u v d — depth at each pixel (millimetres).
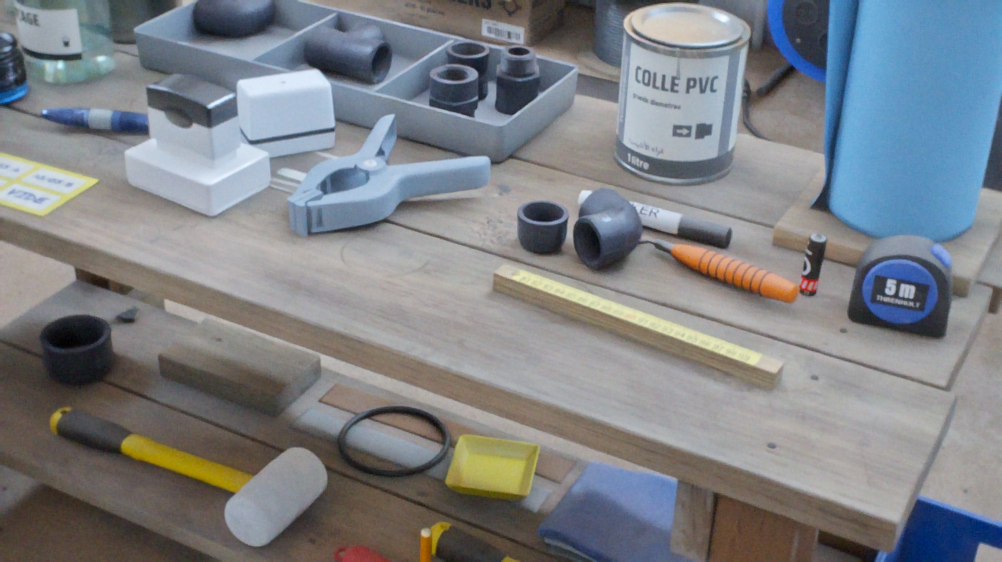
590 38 2907
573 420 968
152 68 1428
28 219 1166
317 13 1494
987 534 1391
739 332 1054
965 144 1097
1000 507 1697
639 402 976
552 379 996
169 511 1421
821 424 961
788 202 1231
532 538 1403
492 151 1269
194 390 1595
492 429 1551
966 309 1091
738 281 1090
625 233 1110
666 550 1358
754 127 2585
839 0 1100
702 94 1209
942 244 1140
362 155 1211
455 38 1425
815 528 1006
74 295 1756
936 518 1411
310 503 1410
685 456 935
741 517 966
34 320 1706
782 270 1133
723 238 1151
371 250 1140
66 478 1460
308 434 1533
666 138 1231
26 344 1662
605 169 1274
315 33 1415
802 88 2742
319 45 1409
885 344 1046
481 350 1024
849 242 1138
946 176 1107
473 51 1389
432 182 1194
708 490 963
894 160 1103
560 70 1382
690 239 1171
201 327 1650
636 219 1124
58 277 2074
